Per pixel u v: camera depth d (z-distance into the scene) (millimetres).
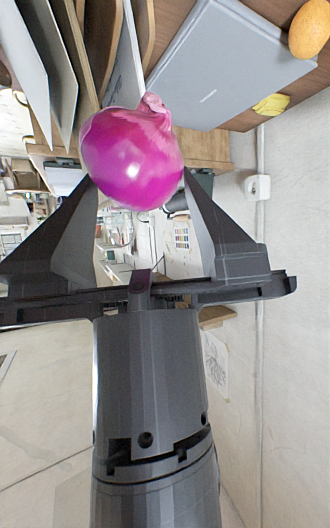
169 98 473
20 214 4323
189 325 118
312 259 609
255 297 137
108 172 126
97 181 133
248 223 810
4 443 1663
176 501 90
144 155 126
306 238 616
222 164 800
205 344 1245
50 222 122
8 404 2019
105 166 125
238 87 444
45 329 3466
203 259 159
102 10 233
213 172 849
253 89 454
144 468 90
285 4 310
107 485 91
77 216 131
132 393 97
